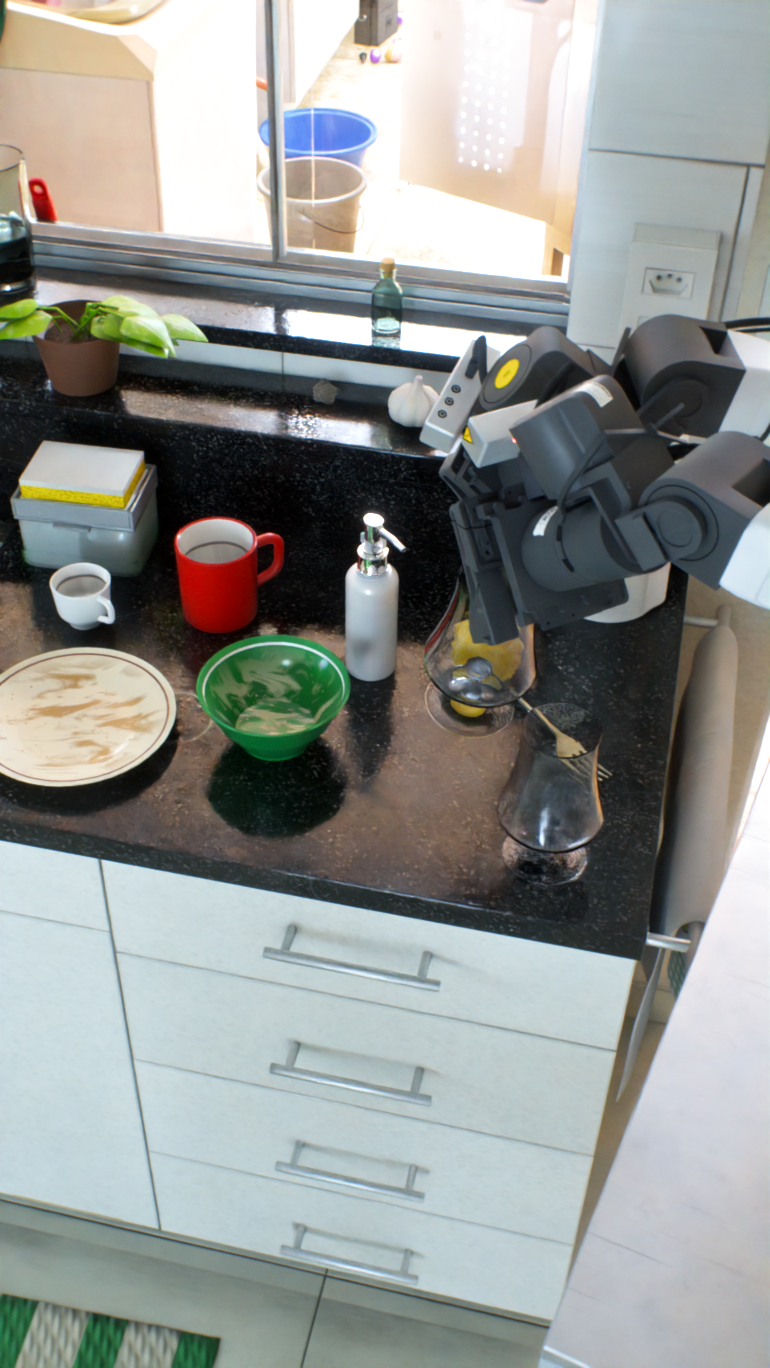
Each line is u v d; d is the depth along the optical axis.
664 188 1.401
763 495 0.852
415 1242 1.721
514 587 0.997
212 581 1.450
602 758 1.370
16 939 1.502
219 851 1.283
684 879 1.390
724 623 1.662
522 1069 1.445
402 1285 1.798
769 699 1.896
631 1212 1.053
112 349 1.569
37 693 1.422
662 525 0.853
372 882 1.258
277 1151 1.658
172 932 1.431
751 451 0.858
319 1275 1.935
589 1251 1.032
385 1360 1.853
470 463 1.129
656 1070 1.141
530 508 0.998
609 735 1.393
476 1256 1.709
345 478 1.558
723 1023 1.173
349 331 1.603
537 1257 1.678
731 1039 1.162
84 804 1.324
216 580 1.449
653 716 1.413
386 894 1.253
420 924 1.335
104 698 1.419
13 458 1.646
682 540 0.849
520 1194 1.597
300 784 1.343
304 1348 1.864
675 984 1.694
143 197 2.986
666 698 1.432
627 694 1.436
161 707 1.396
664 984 2.182
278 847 1.287
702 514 0.837
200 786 1.341
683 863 1.410
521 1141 1.532
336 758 1.368
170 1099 1.638
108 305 1.542
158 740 1.360
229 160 3.366
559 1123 1.491
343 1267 1.719
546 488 0.915
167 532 1.630
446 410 1.090
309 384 1.613
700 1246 1.035
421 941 1.350
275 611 1.528
